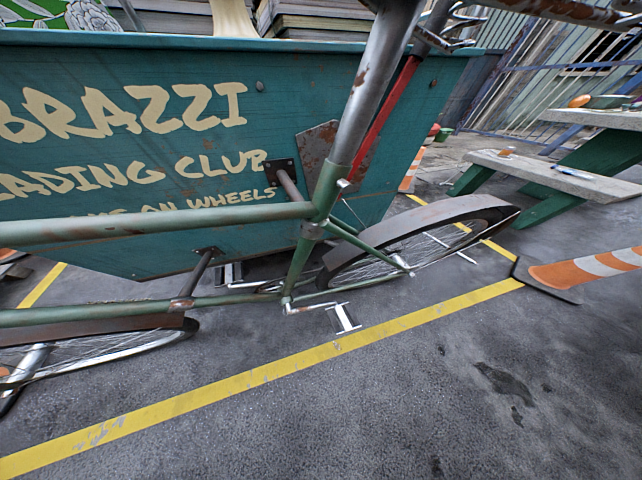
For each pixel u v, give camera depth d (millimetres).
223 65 214
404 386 563
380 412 520
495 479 430
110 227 134
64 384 575
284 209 178
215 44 193
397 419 508
